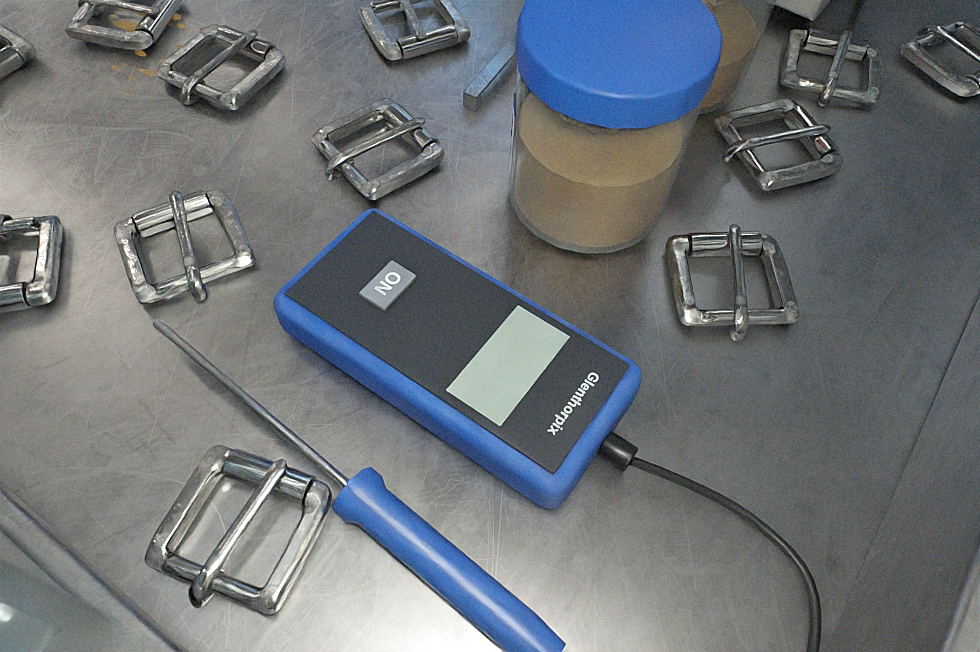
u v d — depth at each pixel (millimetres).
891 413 328
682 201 390
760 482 309
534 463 280
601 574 286
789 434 321
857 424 324
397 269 321
